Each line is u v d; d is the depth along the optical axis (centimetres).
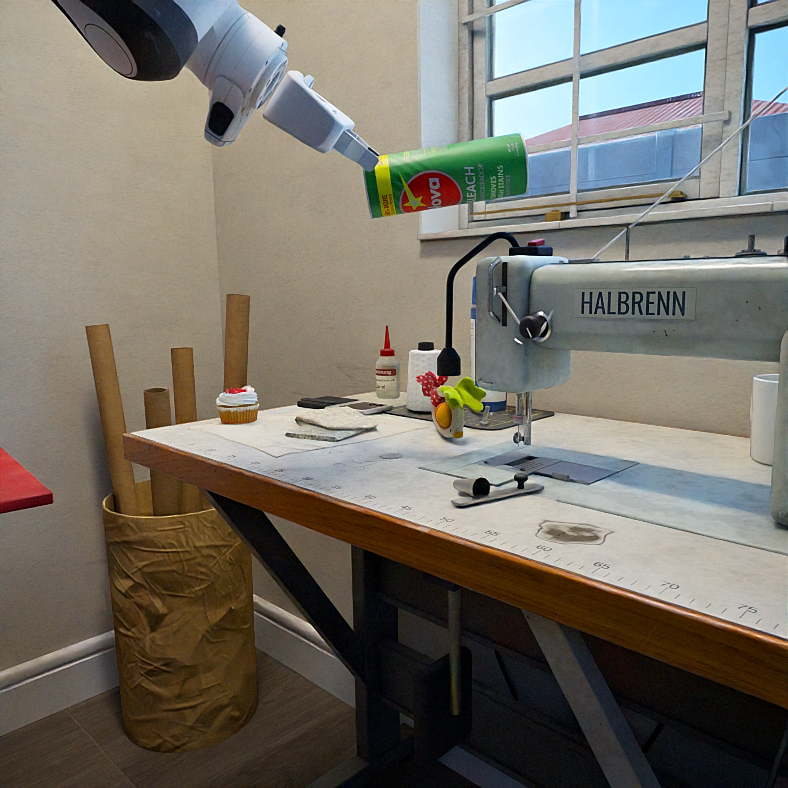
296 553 171.0
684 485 69.7
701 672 43.2
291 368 163.0
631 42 110.3
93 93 153.9
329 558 161.7
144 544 137.7
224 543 143.8
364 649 129.4
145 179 164.2
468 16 128.0
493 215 131.7
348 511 66.1
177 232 171.3
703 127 103.1
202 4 60.7
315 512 69.9
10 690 152.4
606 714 59.0
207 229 177.0
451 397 88.0
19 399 149.3
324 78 142.6
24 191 146.0
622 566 50.7
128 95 159.4
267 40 69.9
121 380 164.9
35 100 145.8
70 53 149.7
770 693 40.4
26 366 149.6
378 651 131.7
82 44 151.3
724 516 60.4
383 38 129.8
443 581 63.8
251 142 163.2
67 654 160.6
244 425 104.7
